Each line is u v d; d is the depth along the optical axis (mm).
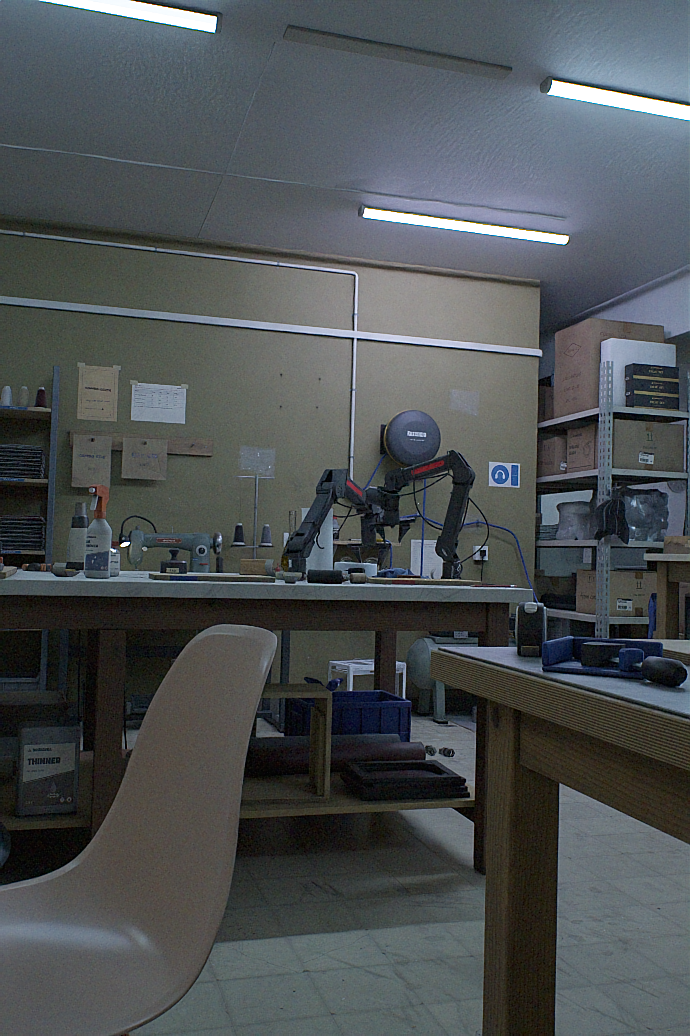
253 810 2649
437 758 4344
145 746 1307
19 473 4743
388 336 5636
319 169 4354
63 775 2550
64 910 1250
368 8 3061
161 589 2472
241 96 3678
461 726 5187
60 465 5102
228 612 2580
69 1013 1017
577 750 1048
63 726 2560
